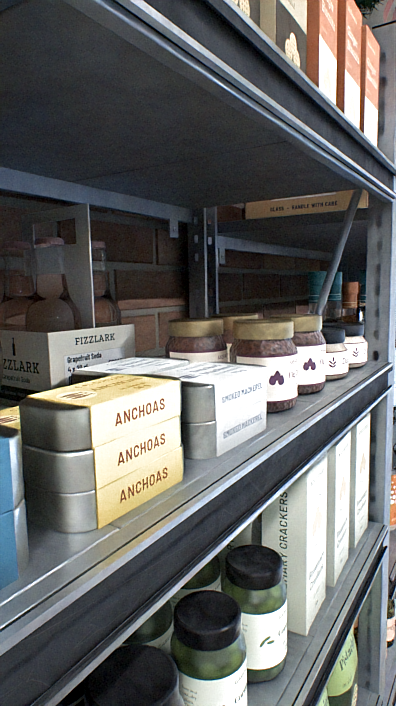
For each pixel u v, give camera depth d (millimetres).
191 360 491
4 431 210
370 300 747
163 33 233
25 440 248
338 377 610
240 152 519
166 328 900
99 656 210
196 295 939
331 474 600
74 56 297
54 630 188
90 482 240
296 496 517
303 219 838
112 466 250
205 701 385
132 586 238
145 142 475
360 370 677
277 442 374
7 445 198
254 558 486
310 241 1152
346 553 673
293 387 464
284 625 475
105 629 223
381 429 762
